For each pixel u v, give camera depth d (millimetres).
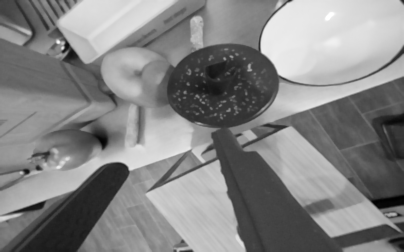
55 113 134
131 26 166
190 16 153
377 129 873
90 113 167
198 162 1158
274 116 143
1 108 98
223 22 146
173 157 1205
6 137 137
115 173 74
